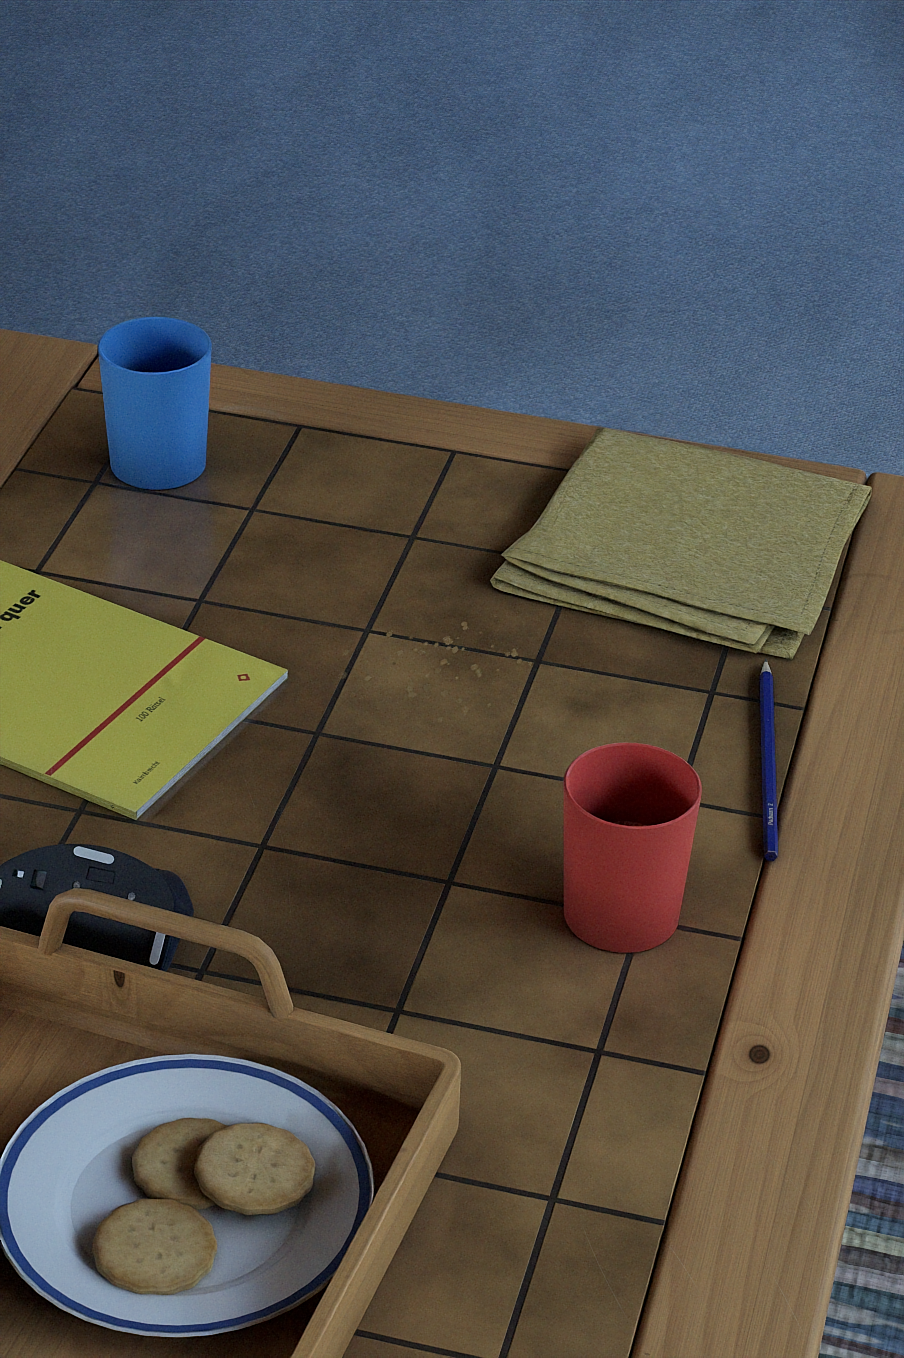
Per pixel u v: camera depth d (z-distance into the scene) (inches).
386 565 69.28
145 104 128.33
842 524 70.21
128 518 70.50
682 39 135.43
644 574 68.61
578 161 125.37
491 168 124.60
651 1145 54.58
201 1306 50.25
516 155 125.63
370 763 63.33
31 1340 50.13
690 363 112.34
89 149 124.77
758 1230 52.96
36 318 113.41
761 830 61.97
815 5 138.92
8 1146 52.87
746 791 62.99
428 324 114.03
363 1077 54.62
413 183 123.29
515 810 62.22
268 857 60.75
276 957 54.09
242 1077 54.54
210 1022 55.22
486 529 70.63
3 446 72.80
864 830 62.04
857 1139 54.95
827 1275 52.23
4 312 113.69
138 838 61.09
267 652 66.40
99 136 125.76
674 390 110.72
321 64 132.08
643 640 67.23
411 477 72.33
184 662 65.59
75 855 57.54
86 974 55.66
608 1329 51.04
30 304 114.25
